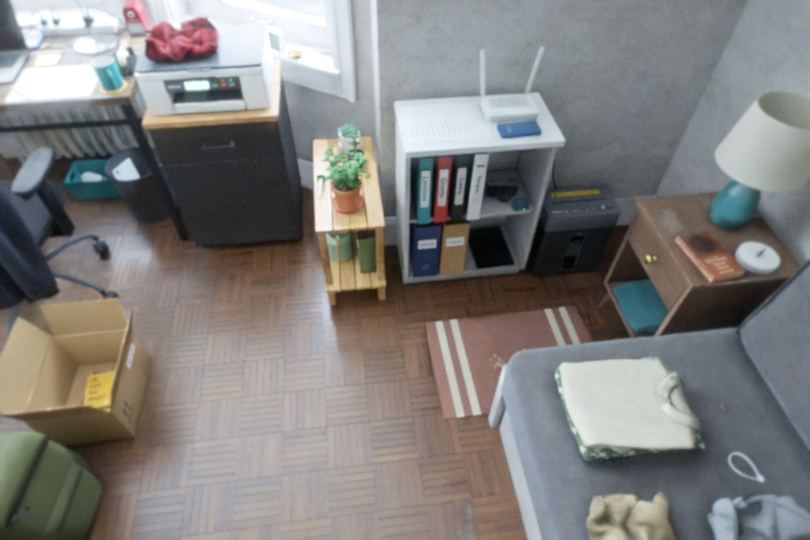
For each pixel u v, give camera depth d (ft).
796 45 5.269
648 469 4.214
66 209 8.451
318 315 7.101
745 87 5.982
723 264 5.083
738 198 5.224
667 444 4.133
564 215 6.688
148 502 5.507
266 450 5.878
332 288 6.859
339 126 7.594
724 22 5.985
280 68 6.932
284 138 6.764
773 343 4.574
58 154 8.805
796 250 5.494
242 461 5.796
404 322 7.033
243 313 7.116
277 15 7.234
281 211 7.323
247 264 7.699
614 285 6.755
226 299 7.272
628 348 4.965
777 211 5.693
